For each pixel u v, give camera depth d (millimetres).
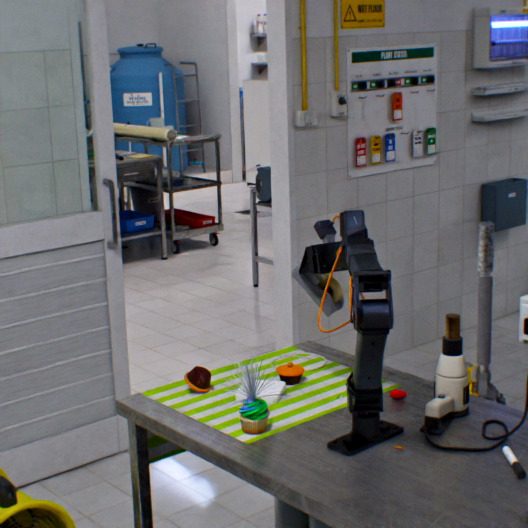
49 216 3821
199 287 6719
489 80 5430
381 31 4829
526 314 2266
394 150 4976
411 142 5085
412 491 2033
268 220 8881
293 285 4715
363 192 4928
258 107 6292
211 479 3901
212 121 11045
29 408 3853
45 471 3932
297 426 2374
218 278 6938
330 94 4663
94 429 4051
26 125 3696
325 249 2433
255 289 6625
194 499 3743
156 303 6369
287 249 4683
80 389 3991
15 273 3718
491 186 5471
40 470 3916
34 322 3807
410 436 2298
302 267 2506
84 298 3934
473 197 5505
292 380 2630
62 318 3884
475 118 5354
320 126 4667
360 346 2134
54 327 3867
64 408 3957
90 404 4030
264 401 2347
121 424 4134
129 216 7827
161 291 6649
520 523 1892
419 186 5195
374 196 4984
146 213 7653
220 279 6909
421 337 5408
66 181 3843
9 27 3593
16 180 3706
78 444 4012
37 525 3137
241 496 3755
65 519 2979
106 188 3903
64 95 3778
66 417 3969
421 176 5192
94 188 3957
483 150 5494
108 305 4005
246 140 6445
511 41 5364
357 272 2072
